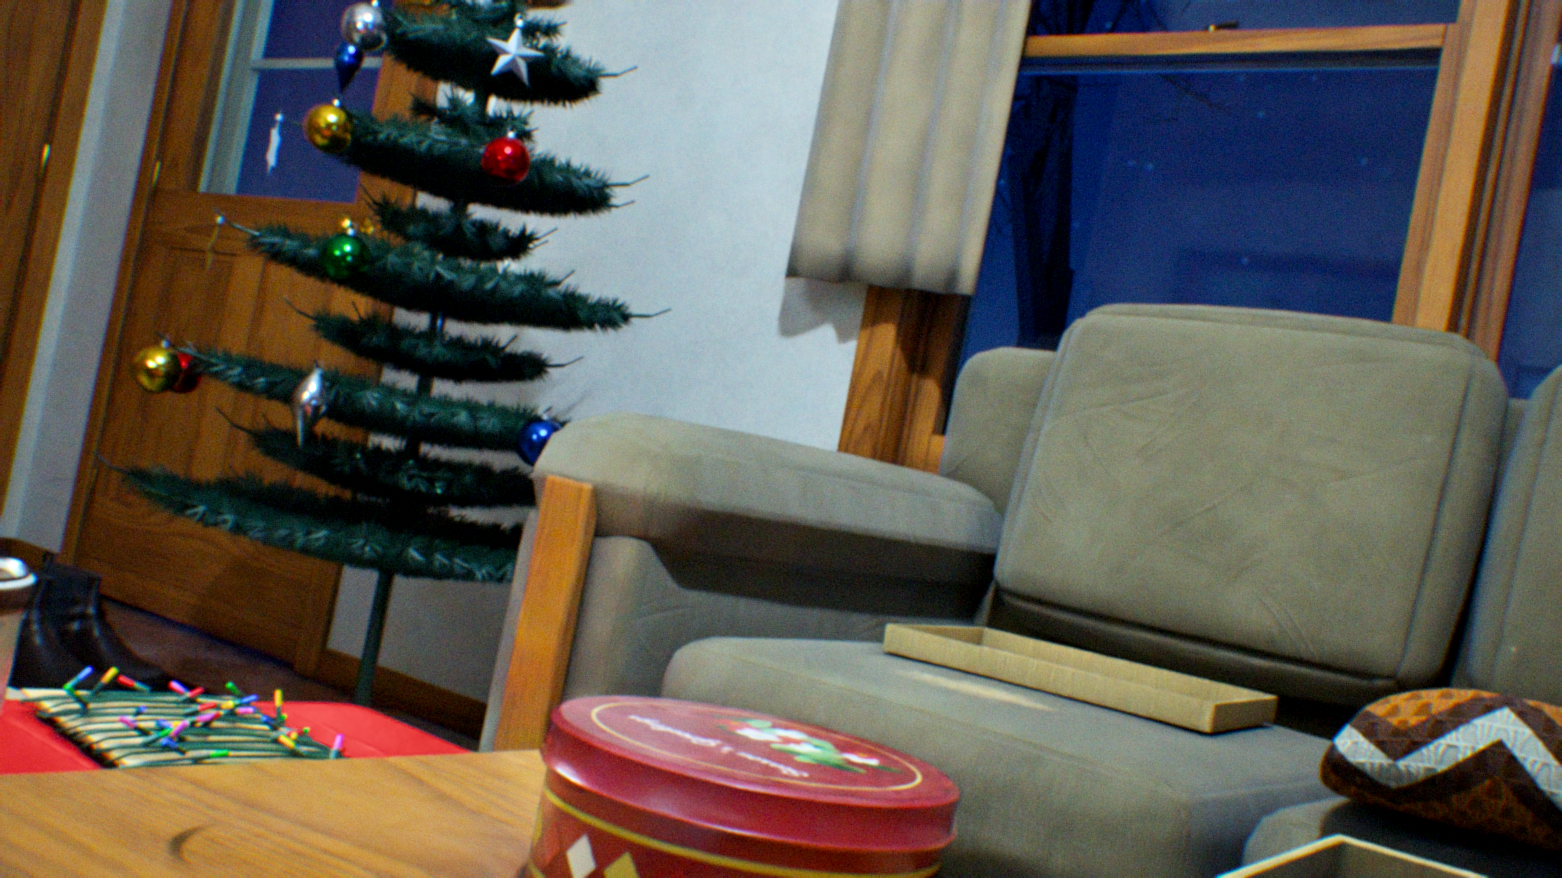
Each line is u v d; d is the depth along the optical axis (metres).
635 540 1.409
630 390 2.771
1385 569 1.536
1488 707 0.950
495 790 0.667
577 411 2.842
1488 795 0.924
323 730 1.330
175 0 3.817
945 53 2.365
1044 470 1.781
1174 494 1.674
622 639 1.406
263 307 3.471
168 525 3.567
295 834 0.546
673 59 2.818
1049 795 1.109
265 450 2.115
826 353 2.525
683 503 1.411
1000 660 1.388
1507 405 1.599
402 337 2.107
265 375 2.022
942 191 2.328
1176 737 1.250
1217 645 1.627
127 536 3.659
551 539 1.422
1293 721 1.664
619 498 1.402
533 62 2.165
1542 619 1.446
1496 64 1.969
